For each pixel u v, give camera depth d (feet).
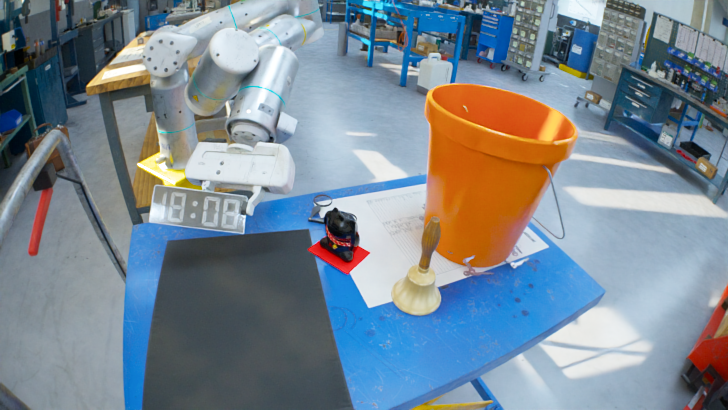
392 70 15.921
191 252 1.961
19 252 4.476
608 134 12.428
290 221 2.319
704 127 19.435
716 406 2.322
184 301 1.660
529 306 1.855
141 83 4.040
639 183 9.041
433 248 1.641
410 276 1.761
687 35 9.520
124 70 4.248
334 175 7.690
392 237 2.276
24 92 6.164
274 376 1.399
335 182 7.461
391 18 13.434
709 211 8.162
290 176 1.904
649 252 6.264
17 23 6.463
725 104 8.274
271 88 2.033
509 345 1.632
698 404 2.729
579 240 6.476
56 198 5.969
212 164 1.917
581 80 21.647
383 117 10.765
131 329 1.459
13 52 6.366
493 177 1.662
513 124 2.213
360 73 14.959
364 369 1.490
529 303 1.874
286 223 2.298
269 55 2.104
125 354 1.336
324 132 9.494
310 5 2.869
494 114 2.244
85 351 3.448
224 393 1.289
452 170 1.786
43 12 8.683
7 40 5.517
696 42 9.222
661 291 5.269
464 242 1.974
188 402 1.216
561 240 6.438
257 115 1.938
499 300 1.888
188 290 1.725
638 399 3.485
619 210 7.596
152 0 21.571
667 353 4.071
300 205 2.475
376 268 2.034
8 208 0.882
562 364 4.119
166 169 3.282
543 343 4.430
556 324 1.748
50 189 1.331
